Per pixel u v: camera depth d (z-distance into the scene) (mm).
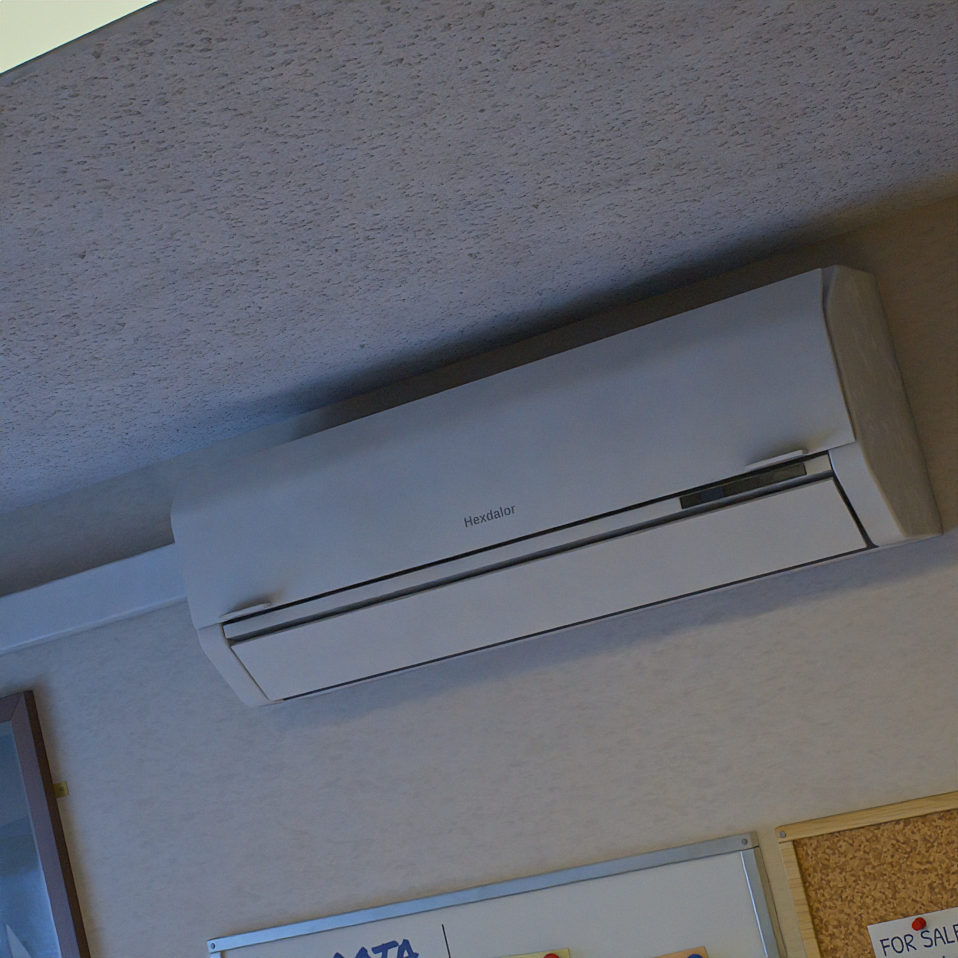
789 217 1991
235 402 2265
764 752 2169
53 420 2130
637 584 2070
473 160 1537
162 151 1345
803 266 2147
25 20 1045
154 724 2538
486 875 2324
